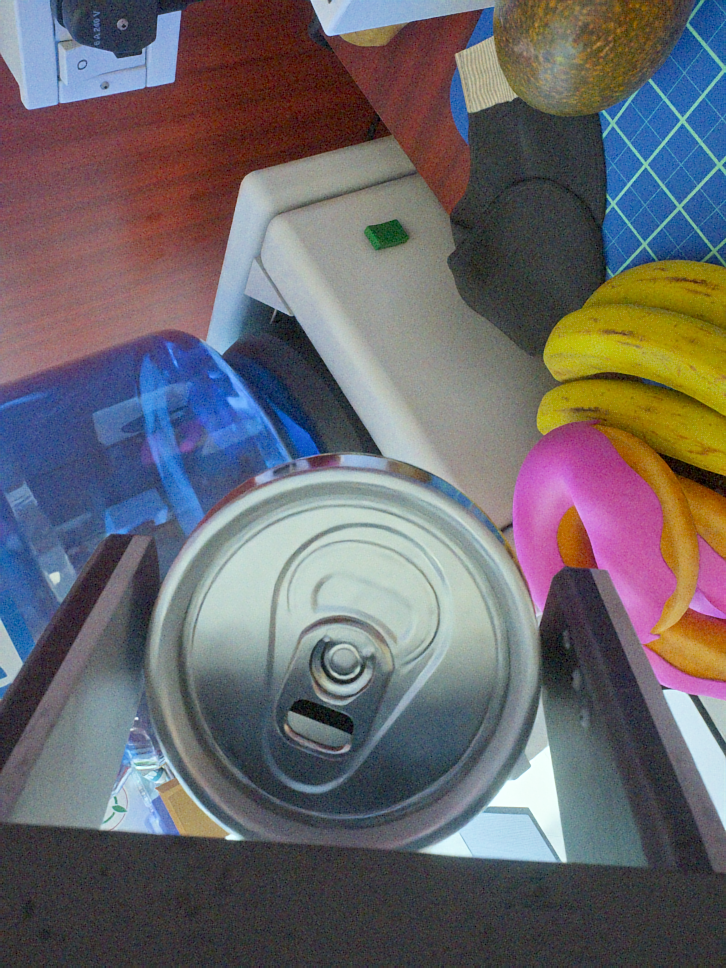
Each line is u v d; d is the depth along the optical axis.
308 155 0.637
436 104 0.438
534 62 0.274
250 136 0.576
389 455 0.466
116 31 0.359
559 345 0.354
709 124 0.313
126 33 0.363
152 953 0.058
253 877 0.063
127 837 0.065
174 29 0.402
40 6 0.351
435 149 0.453
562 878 0.064
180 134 0.533
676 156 0.330
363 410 0.470
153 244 0.628
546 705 0.124
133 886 0.062
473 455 0.446
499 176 0.414
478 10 0.387
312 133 0.614
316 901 0.061
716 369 0.287
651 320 0.304
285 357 0.507
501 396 0.469
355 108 0.616
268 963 0.057
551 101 0.286
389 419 0.450
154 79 0.424
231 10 0.463
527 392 0.477
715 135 0.313
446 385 0.460
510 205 0.408
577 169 0.371
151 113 0.501
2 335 0.624
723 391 0.290
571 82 0.273
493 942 0.060
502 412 0.465
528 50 0.274
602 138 0.356
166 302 0.719
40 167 0.490
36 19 0.355
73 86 0.399
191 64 0.483
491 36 0.384
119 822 3.692
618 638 0.110
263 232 0.494
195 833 1.980
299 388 0.493
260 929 0.059
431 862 0.065
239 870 0.063
